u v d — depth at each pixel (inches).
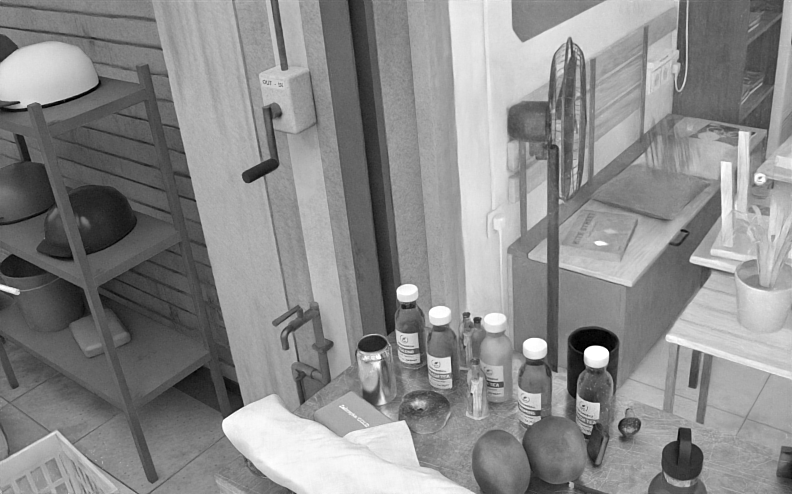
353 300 79.25
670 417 54.75
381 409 58.27
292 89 67.72
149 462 95.36
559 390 58.32
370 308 73.33
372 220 68.20
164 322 115.17
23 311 104.57
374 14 62.20
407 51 66.48
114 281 119.70
